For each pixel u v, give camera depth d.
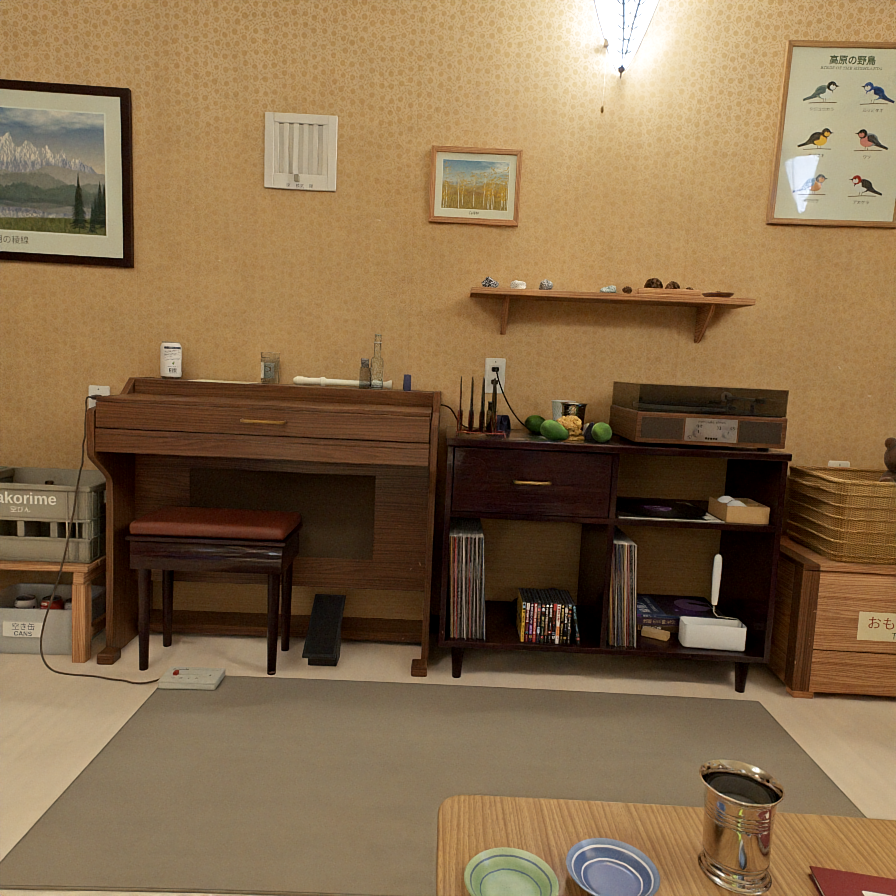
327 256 2.448
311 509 2.361
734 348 2.481
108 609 2.246
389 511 2.364
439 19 2.364
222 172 2.418
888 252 2.446
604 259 2.448
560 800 0.956
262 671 2.203
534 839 0.876
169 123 2.401
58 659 2.235
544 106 2.393
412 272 2.454
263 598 2.548
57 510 2.190
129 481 2.315
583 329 2.474
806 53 2.361
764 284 2.457
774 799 0.826
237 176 2.419
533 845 0.865
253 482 2.351
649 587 2.556
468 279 2.456
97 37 2.372
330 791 1.605
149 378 2.366
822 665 2.179
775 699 2.189
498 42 2.371
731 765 0.871
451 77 2.383
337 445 2.077
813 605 2.152
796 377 2.492
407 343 2.480
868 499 2.136
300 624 2.463
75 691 2.034
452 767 1.720
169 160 2.414
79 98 2.378
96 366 2.491
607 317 2.470
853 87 2.373
